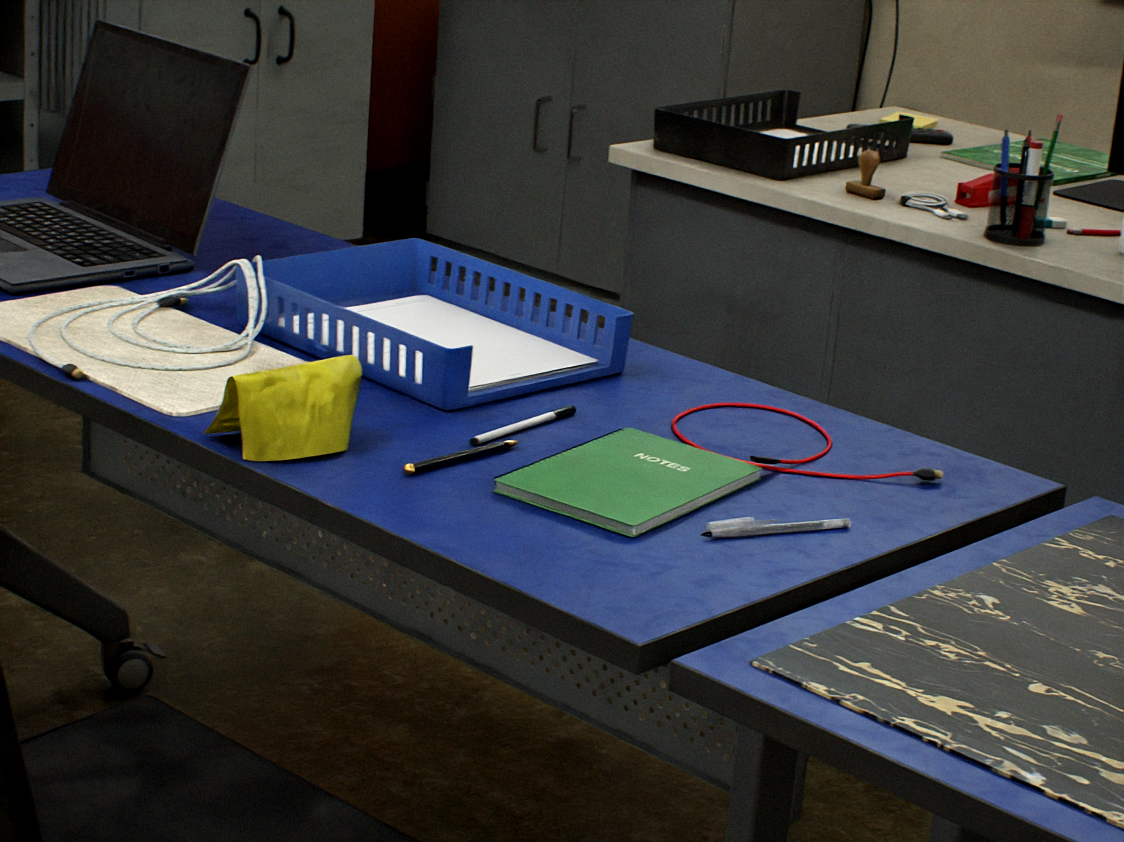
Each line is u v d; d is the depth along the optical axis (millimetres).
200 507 2840
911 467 2120
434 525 1886
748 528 1936
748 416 2228
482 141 5458
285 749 3098
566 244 5324
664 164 3412
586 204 5256
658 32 5009
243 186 4988
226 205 2887
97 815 1998
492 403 2205
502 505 1943
